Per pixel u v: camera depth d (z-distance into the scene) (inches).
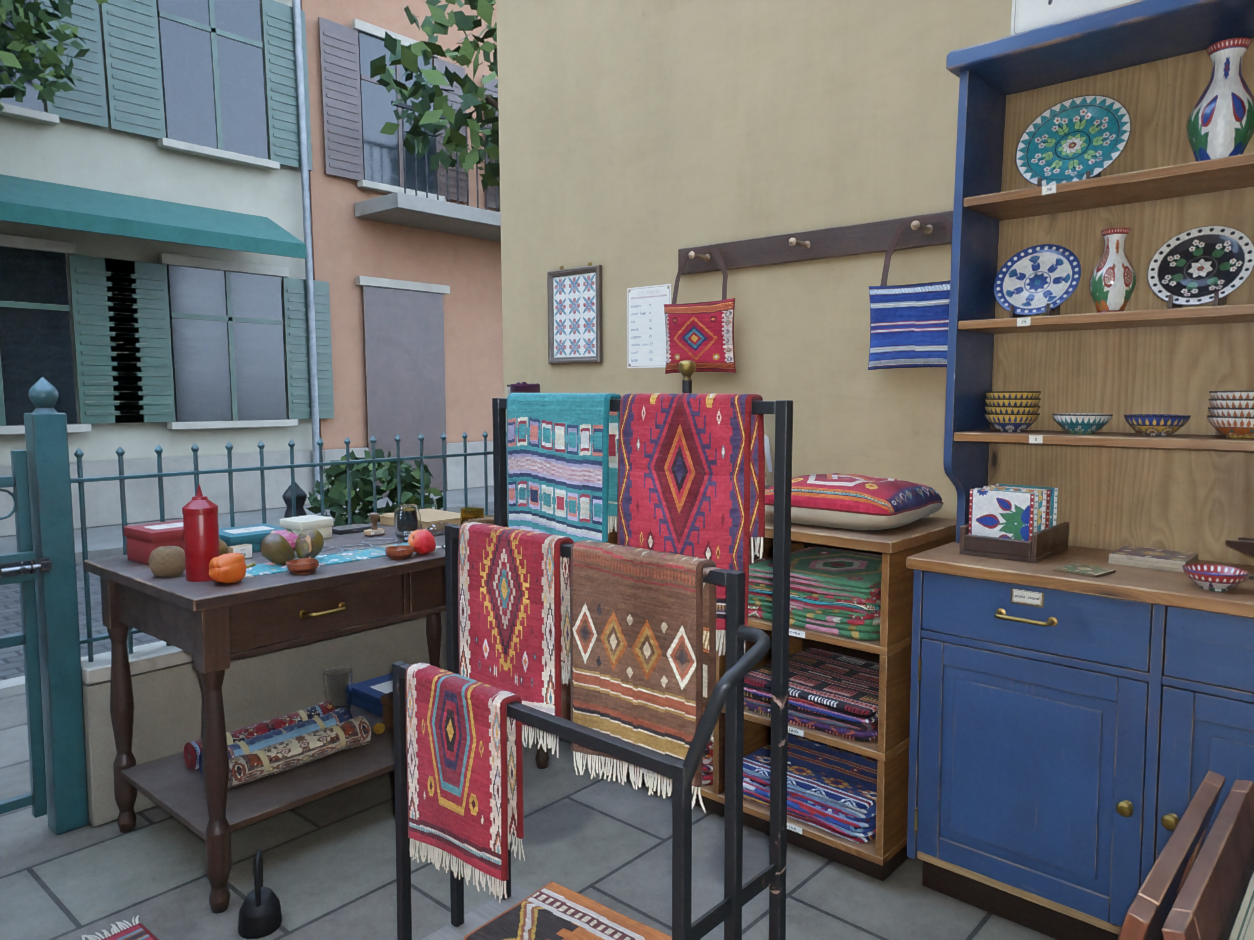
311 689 120.79
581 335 136.28
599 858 94.47
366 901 86.96
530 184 141.85
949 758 85.05
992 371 95.37
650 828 100.82
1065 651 77.09
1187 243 80.37
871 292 101.22
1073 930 80.40
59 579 98.88
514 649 65.44
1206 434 83.06
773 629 56.85
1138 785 74.20
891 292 99.34
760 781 98.28
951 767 84.98
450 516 121.39
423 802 65.80
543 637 63.08
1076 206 86.75
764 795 97.76
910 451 102.61
